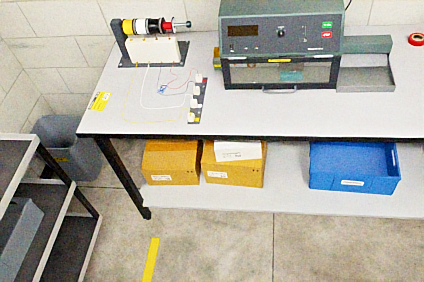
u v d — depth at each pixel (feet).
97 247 6.707
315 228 6.438
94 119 4.824
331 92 4.620
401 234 6.196
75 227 6.512
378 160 6.430
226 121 4.532
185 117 4.654
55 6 5.761
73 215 6.660
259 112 4.558
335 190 6.168
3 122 6.446
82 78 6.970
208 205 6.304
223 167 6.069
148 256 6.485
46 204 5.538
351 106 4.442
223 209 6.255
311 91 4.671
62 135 7.474
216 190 6.466
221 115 4.603
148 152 6.503
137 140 8.163
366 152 6.560
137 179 7.521
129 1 5.545
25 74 6.994
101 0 5.585
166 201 6.450
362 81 4.619
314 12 4.059
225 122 4.524
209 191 6.471
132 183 6.010
